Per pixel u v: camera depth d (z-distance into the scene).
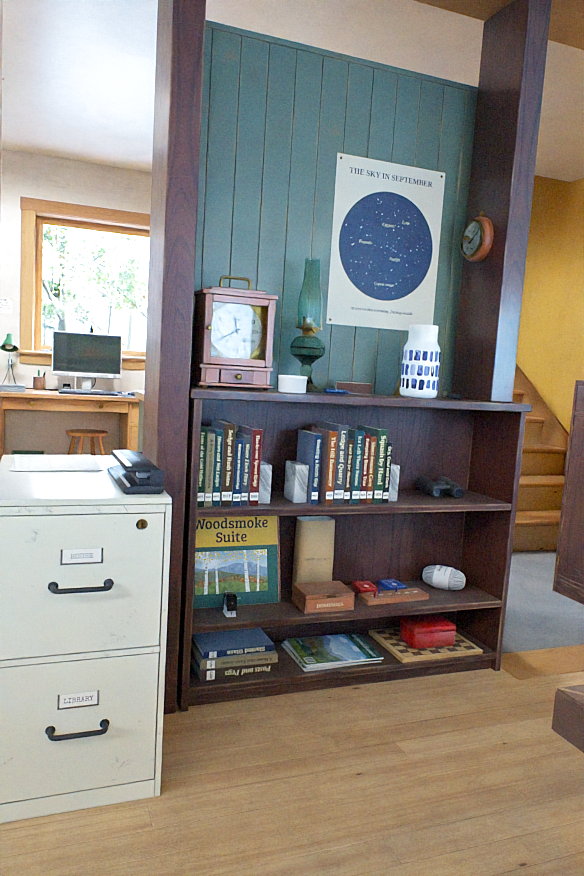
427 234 2.372
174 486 1.858
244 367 1.967
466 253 2.327
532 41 2.110
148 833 1.453
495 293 2.220
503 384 2.242
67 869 1.338
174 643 1.918
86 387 5.070
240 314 1.974
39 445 5.109
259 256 2.168
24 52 3.196
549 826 1.556
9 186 4.808
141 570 1.490
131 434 4.761
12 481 1.562
